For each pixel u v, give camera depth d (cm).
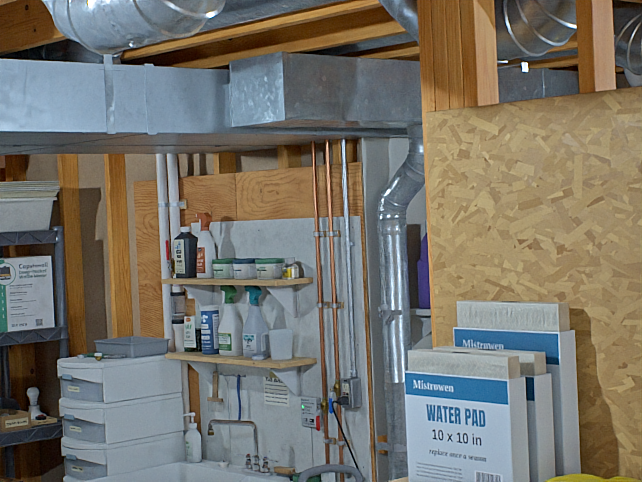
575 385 233.6
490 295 250.7
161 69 392.2
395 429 455.1
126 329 587.8
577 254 234.9
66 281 614.8
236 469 501.0
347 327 466.6
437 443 238.2
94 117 376.1
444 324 260.1
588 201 232.5
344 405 462.0
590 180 232.0
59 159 614.3
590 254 232.7
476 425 230.9
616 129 227.4
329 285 472.7
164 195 543.1
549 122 238.2
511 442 225.2
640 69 324.0
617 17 325.6
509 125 245.2
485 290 251.6
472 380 231.1
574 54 443.4
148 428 519.7
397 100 417.6
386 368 456.5
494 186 248.7
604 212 230.1
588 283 233.4
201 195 530.1
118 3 201.9
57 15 216.2
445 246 258.9
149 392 520.3
